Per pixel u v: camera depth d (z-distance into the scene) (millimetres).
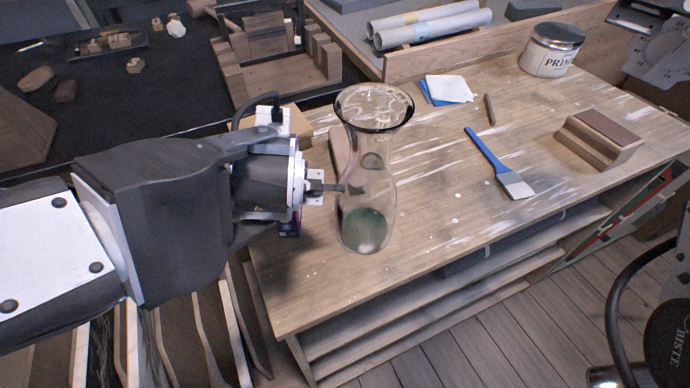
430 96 807
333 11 1190
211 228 207
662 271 1448
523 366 1211
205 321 733
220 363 733
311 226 567
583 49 1157
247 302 884
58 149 714
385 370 1211
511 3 1088
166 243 186
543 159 665
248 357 856
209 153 201
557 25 850
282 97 826
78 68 949
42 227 139
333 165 665
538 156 671
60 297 134
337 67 831
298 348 569
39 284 132
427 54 864
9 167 668
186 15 1192
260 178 243
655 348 191
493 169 649
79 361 559
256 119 323
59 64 967
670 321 185
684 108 1233
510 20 1099
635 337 1269
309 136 668
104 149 711
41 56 1003
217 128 778
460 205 591
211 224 206
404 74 881
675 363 176
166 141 210
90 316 166
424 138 715
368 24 967
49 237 139
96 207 168
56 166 682
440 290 774
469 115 766
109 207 155
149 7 2662
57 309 134
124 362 669
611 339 217
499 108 782
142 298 190
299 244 544
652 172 797
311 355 686
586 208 924
